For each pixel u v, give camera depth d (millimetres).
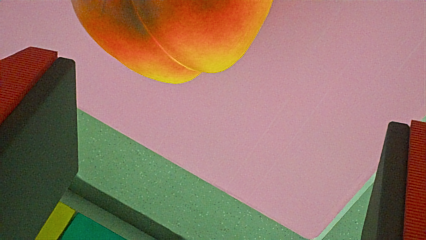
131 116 354
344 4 289
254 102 328
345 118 319
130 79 341
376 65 300
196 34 240
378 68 300
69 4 327
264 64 315
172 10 236
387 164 67
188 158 358
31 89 73
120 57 258
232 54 251
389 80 302
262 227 1427
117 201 1505
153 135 356
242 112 333
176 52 247
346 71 306
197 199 1436
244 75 321
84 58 342
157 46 248
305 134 330
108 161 1448
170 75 261
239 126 338
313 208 353
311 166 339
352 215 1344
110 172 1464
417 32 286
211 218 1454
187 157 358
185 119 345
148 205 1485
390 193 64
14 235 71
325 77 310
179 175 1414
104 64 341
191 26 238
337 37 298
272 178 350
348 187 340
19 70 74
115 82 345
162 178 1431
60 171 80
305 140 332
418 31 286
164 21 238
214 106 336
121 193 1488
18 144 68
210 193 1417
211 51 245
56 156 78
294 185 348
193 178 1407
